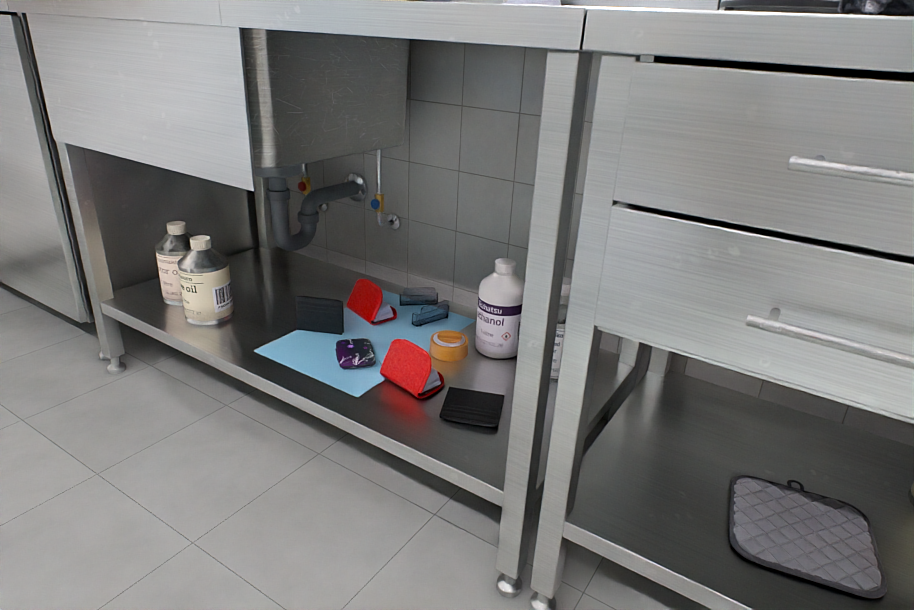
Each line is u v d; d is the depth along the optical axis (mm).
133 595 947
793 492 931
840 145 523
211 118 968
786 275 580
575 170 718
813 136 532
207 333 1323
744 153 566
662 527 865
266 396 1466
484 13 656
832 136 524
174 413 1385
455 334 1295
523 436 852
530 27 634
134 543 1040
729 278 609
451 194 1484
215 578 984
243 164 961
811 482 972
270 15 823
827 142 528
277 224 1433
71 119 1200
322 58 1060
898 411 565
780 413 1151
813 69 1008
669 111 590
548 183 708
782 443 1064
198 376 1532
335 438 1332
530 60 1267
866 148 514
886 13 507
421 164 1504
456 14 675
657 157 610
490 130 1370
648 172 619
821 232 552
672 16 558
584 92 680
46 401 1401
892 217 520
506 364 1267
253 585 975
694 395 1194
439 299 1555
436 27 693
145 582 970
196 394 1459
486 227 1459
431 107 1436
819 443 1070
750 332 615
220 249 1752
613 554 837
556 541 882
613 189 668
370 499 1166
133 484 1170
